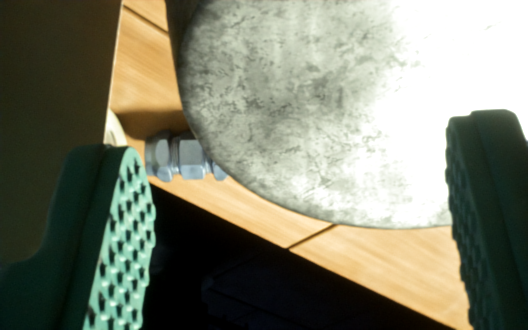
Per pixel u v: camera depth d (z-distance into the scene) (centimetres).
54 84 23.0
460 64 16.5
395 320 298.8
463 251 11.0
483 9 15.2
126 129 46.3
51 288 9.8
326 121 18.1
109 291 10.5
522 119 17.7
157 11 38.7
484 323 9.4
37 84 22.6
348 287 274.0
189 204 228.2
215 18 15.8
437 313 68.5
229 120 18.2
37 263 10.2
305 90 17.3
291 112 17.9
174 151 45.0
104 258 10.5
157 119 45.6
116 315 10.7
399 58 16.4
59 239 10.6
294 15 15.7
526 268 8.9
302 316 292.9
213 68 16.9
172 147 45.1
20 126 21.6
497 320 8.7
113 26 25.6
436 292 65.0
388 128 18.2
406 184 19.8
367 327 303.4
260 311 288.6
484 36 15.8
